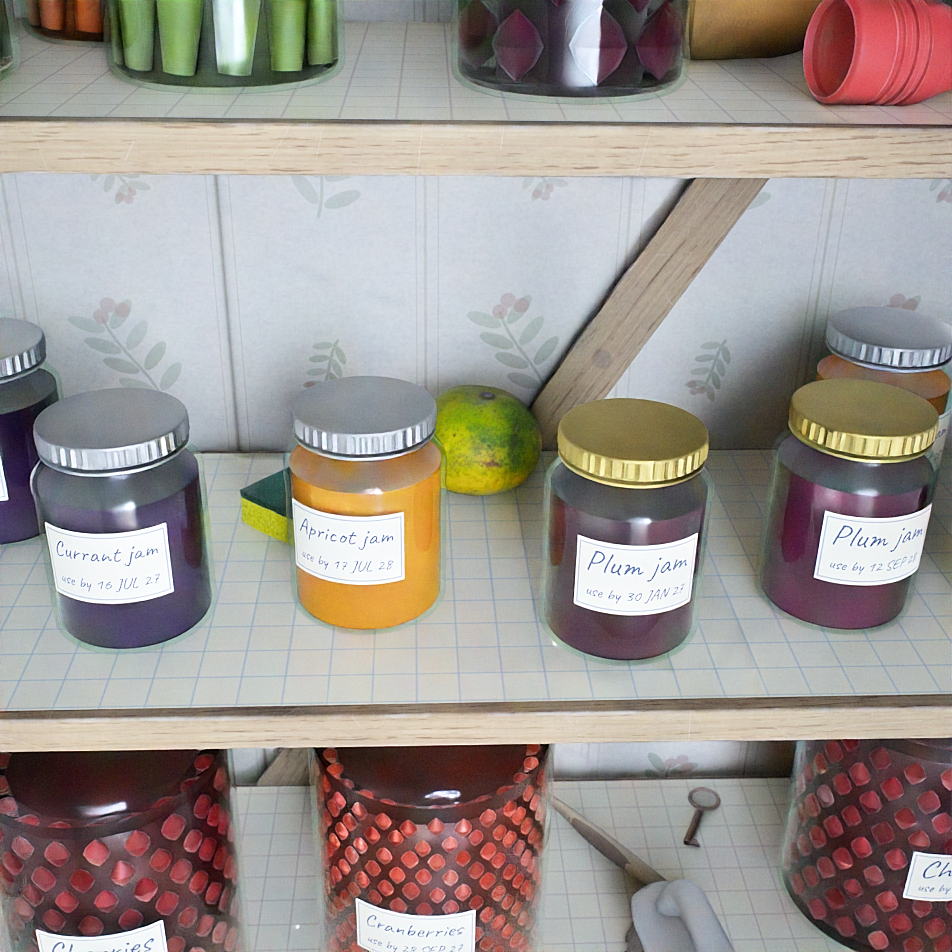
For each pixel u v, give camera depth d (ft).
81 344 2.662
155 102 1.587
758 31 1.862
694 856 2.989
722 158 1.533
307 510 2.010
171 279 2.601
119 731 1.912
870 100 1.610
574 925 2.793
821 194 2.573
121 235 2.552
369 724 1.926
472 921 2.380
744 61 1.960
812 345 2.736
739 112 1.591
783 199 2.575
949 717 1.970
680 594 1.988
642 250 2.550
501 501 2.542
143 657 2.043
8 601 2.184
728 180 2.482
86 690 1.962
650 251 2.546
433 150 1.513
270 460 2.691
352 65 1.866
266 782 3.181
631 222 2.585
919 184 2.572
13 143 1.488
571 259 2.617
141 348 2.672
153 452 1.917
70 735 1.912
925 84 1.594
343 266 2.603
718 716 1.949
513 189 2.541
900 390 2.125
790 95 1.703
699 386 2.772
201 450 2.795
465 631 2.124
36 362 2.262
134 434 1.921
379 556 2.020
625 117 1.550
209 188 2.513
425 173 1.527
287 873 2.919
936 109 1.630
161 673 2.005
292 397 2.742
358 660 2.045
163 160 1.505
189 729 1.916
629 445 1.914
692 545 1.956
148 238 2.557
